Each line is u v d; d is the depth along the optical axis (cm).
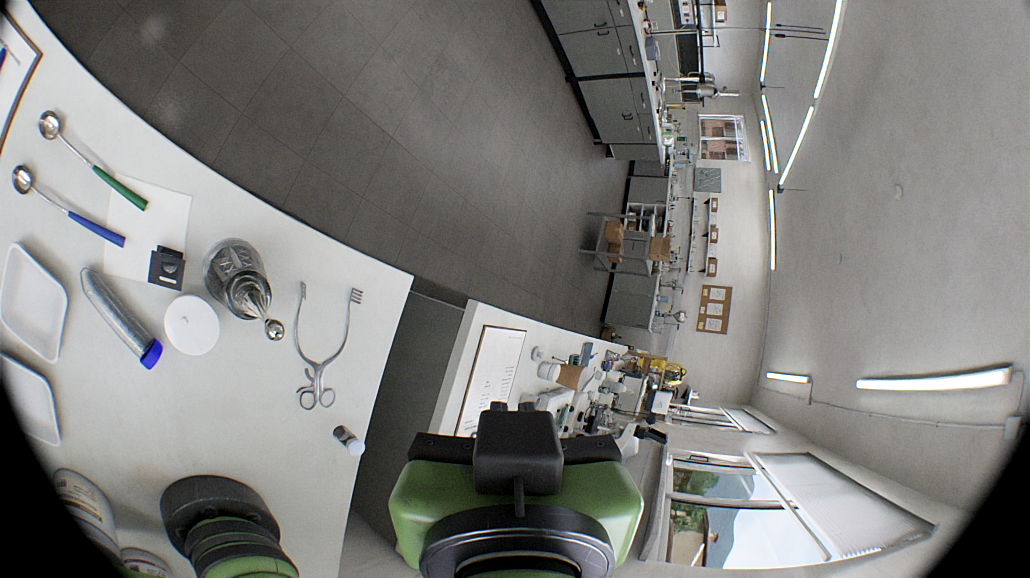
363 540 40.2
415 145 159.5
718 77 648.0
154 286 15.9
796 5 266.6
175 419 14.0
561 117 321.8
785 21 324.2
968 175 44.0
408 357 66.1
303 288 31.9
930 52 60.6
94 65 25.3
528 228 272.4
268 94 89.7
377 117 137.0
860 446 82.3
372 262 42.5
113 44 30.2
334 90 115.3
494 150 222.4
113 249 11.9
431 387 60.1
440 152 176.2
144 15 37.9
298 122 102.8
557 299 340.7
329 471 31.1
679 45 310.1
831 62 159.1
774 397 285.5
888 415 70.2
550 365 94.6
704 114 683.7
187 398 16.5
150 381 12.9
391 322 45.4
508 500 7.8
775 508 71.8
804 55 280.3
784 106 397.1
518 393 84.0
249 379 24.4
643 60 267.0
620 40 258.3
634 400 212.2
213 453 16.7
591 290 455.1
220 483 14.8
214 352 21.2
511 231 248.4
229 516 11.9
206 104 68.5
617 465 9.7
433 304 70.3
